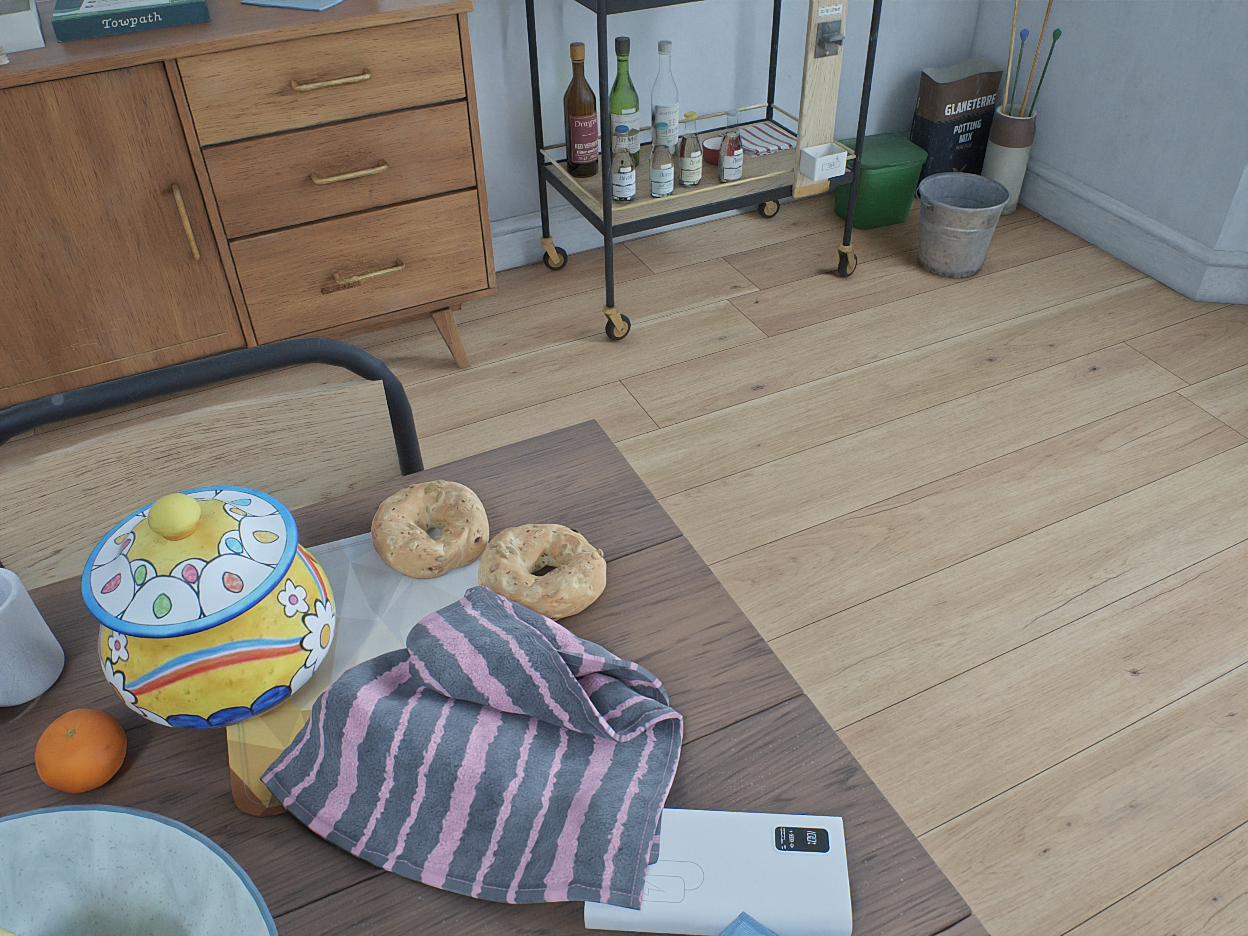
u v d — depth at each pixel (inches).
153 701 23.20
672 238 108.36
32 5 64.00
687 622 27.90
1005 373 87.74
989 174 109.53
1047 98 106.68
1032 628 65.17
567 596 27.38
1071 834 53.79
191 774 24.30
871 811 23.29
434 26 69.73
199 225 70.75
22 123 62.00
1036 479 76.67
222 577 22.99
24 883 19.86
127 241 69.14
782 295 98.64
